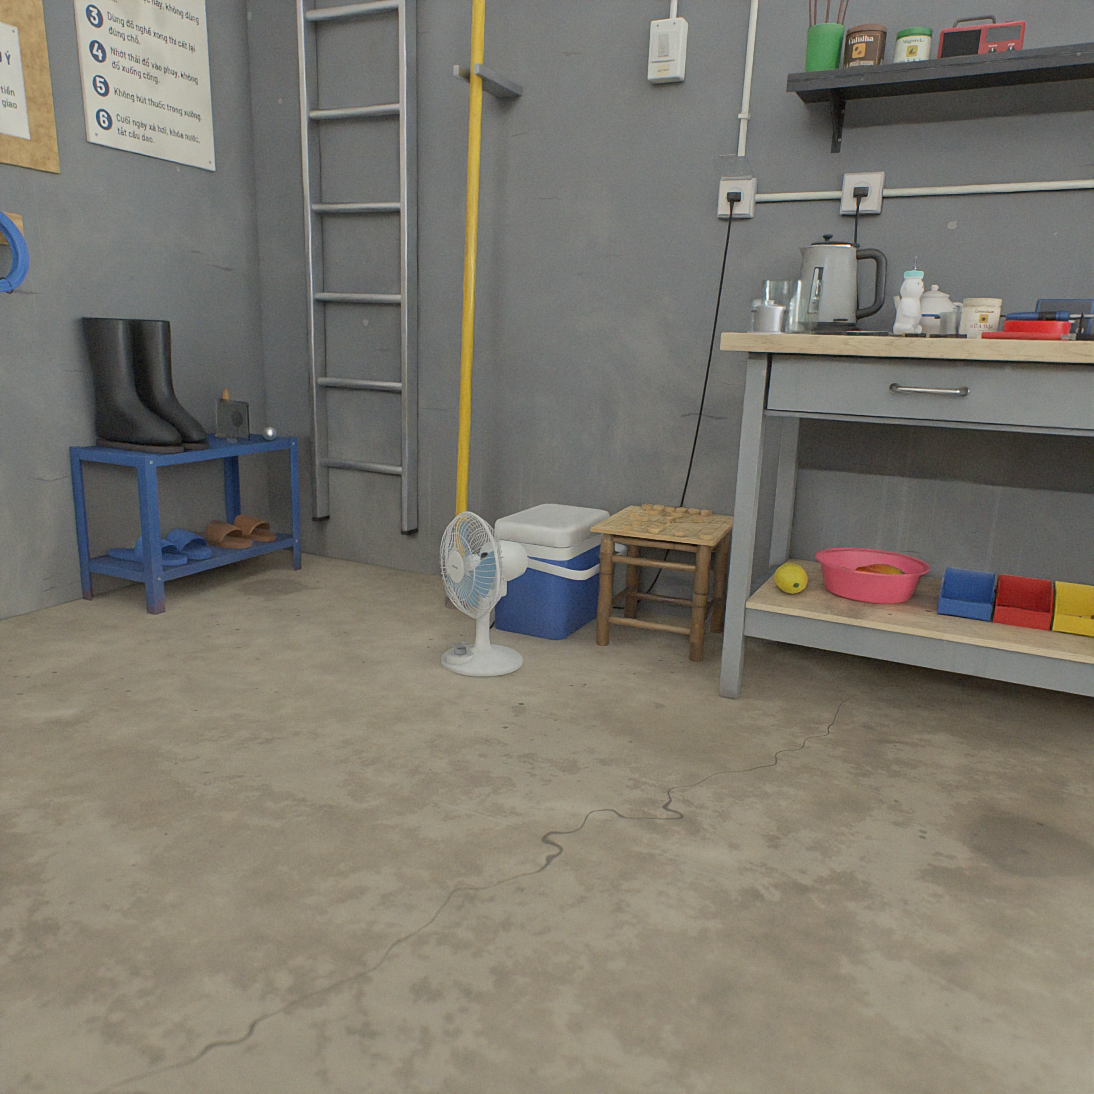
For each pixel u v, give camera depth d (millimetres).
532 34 2646
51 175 2526
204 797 1656
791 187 2420
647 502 2768
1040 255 2209
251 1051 1093
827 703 2180
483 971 1236
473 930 1317
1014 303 2250
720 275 2543
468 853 1506
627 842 1555
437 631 2590
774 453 2572
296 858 1478
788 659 2468
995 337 1783
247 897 1377
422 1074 1067
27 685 2128
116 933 1292
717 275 2546
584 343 2758
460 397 2701
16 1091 1035
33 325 2532
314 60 2954
